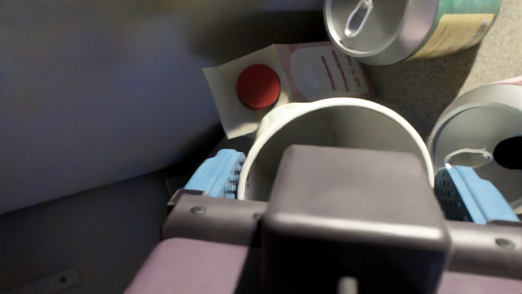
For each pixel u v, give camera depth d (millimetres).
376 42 207
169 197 640
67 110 328
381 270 64
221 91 282
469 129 181
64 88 295
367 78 331
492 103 167
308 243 66
